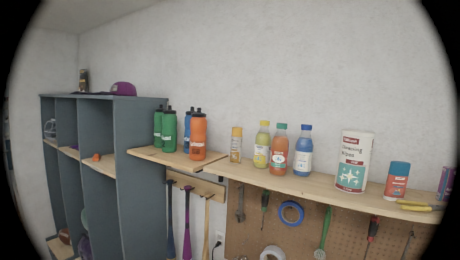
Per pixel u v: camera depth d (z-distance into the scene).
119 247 1.521
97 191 1.337
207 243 1.114
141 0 1.187
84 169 1.245
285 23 0.860
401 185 0.563
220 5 1.012
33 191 1.611
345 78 0.766
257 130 0.975
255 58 0.946
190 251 1.198
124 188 1.041
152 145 1.157
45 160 1.691
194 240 1.262
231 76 1.019
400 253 0.675
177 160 0.902
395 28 0.656
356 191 0.628
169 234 1.255
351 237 0.773
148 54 1.315
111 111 1.376
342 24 0.749
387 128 0.708
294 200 0.885
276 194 0.925
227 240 1.092
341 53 0.764
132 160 1.070
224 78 1.041
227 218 1.077
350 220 0.772
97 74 1.678
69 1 1.113
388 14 0.661
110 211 1.437
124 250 1.064
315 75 0.822
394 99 0.687
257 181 0.715
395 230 0.687
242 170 0.814
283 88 0.894
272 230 0.951
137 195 1.121
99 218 1.360
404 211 0.506
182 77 1.182
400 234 0.677
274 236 0.948
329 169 0.828
